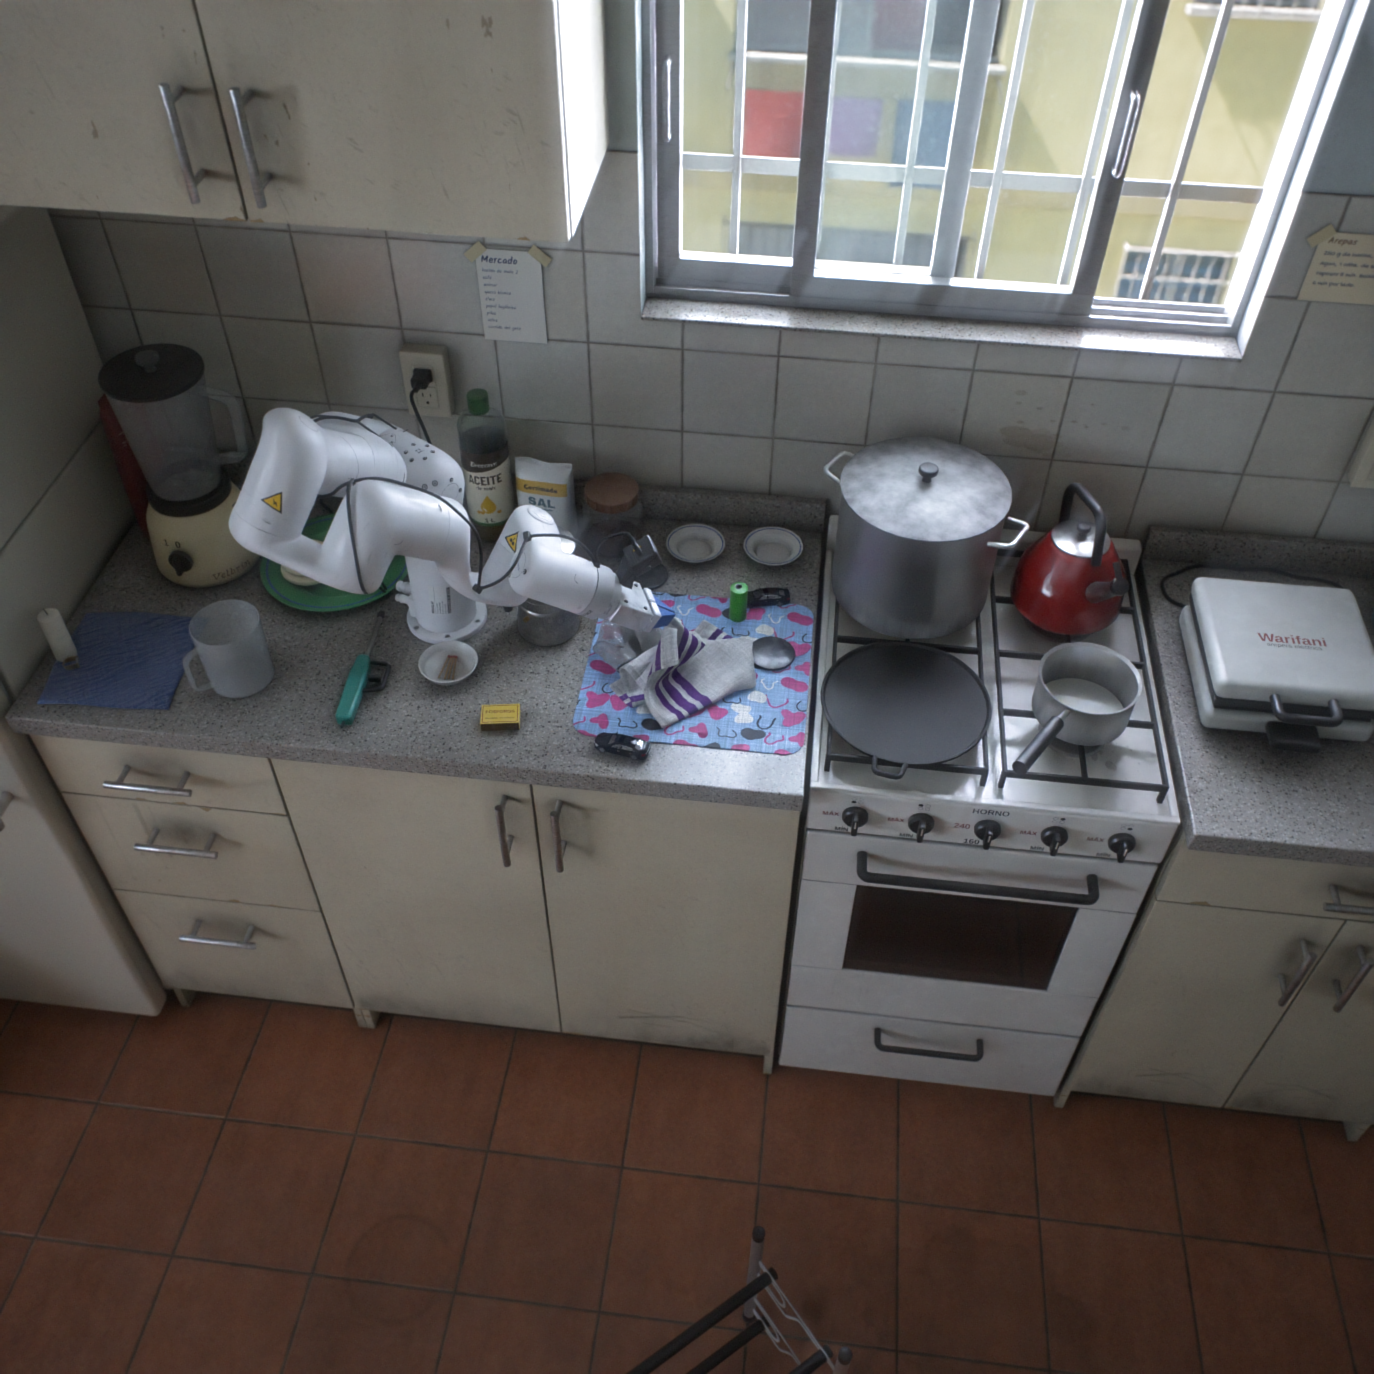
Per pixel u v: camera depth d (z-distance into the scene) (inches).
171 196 62.31
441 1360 82.23
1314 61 65.85
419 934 86.78
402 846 79.72
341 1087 95.19
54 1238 87.30
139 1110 93.76
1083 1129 93.54
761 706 74.77
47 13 56.77
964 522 72.93
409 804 76.56
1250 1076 87.13
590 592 68.40
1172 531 82.77
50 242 74.79
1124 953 79.98
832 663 76.58
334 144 59.48
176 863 84.13
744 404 80.46
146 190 62.24
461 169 59.61
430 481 70.23
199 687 75.44
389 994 93.08
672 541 84.24
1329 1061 84.65
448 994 92.07
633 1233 87.98
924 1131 93.31
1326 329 72.46
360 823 78.52
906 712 73.54
